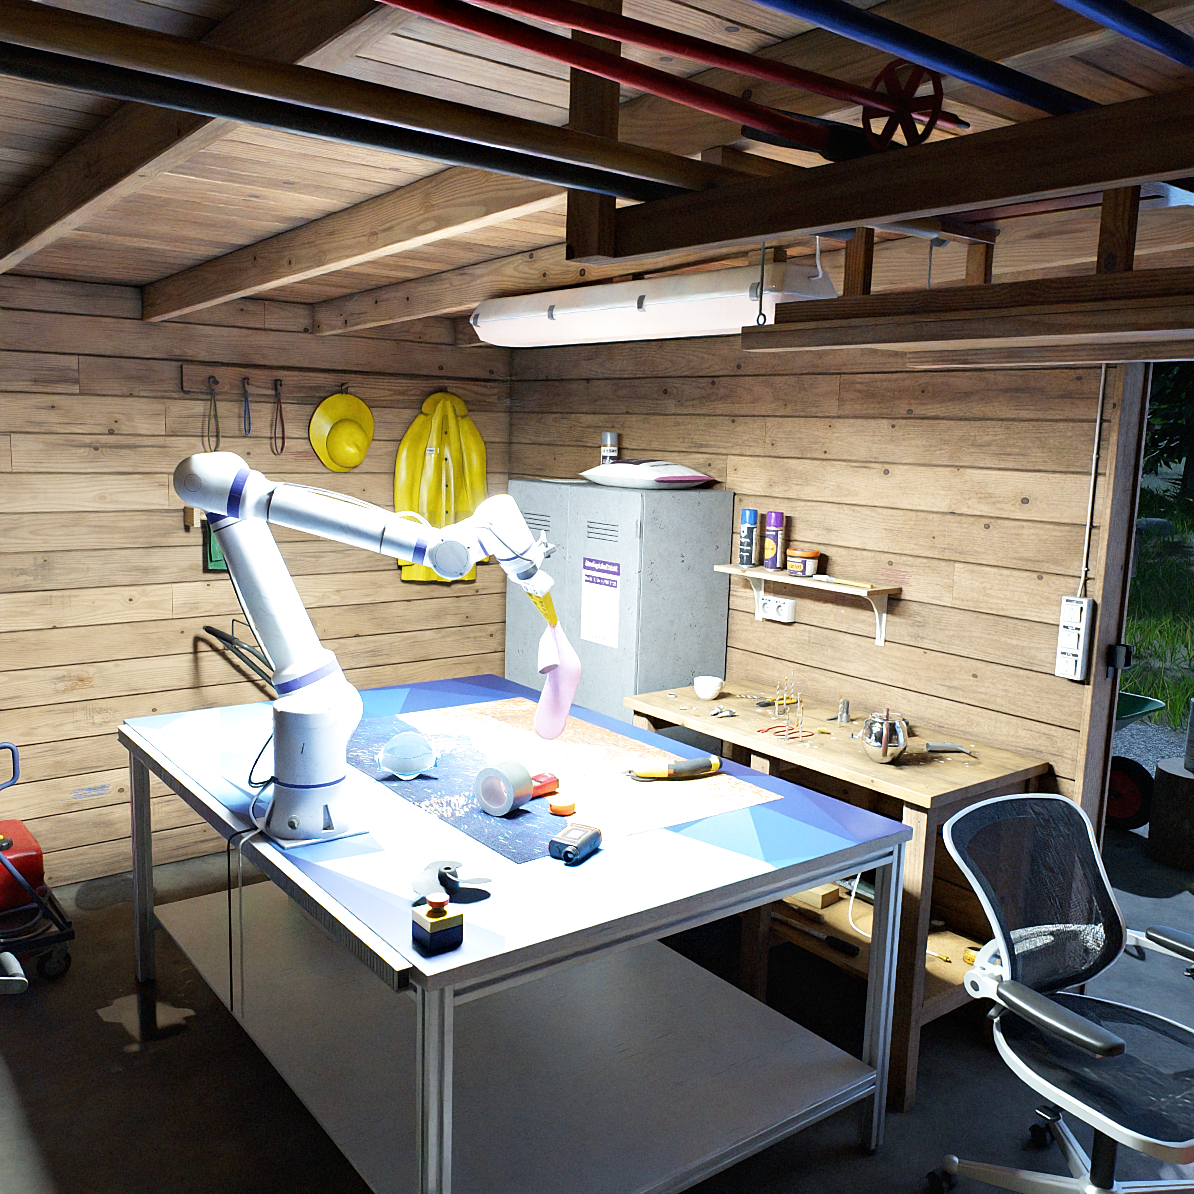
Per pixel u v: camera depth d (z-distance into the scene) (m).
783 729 3.343
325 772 2.429
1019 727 3.172
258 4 1.453
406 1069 2.643
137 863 3.378
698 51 0.667
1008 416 3.132
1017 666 3.164
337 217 2.766
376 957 1.944
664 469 3.894
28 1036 3.154
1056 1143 2.820
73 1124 2.771
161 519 4.193
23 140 2.169
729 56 0.683
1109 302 1.369
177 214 2.820
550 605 2.737
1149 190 1.501
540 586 2.652
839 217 0.826
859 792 3.567
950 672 3.340
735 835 2.548
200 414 4.228
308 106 0.724
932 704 3.398
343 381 4.542
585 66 0.670
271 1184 2.577
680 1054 2.744
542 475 4.923
